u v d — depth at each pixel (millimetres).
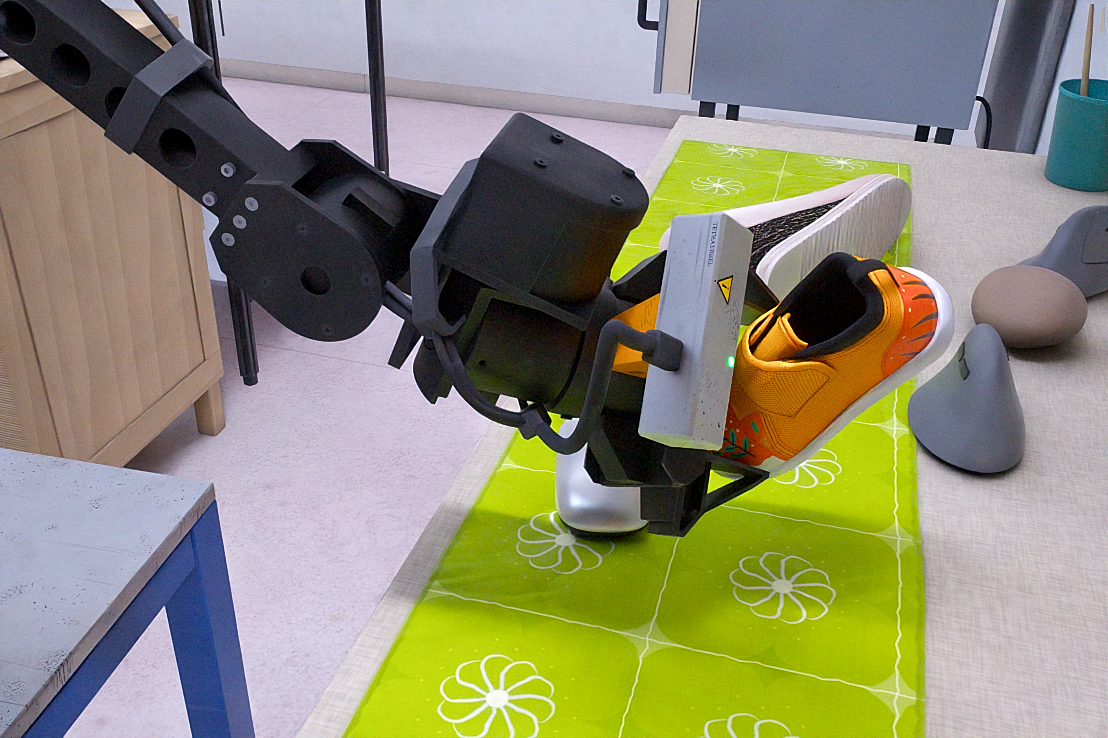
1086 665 534
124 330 1732
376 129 2701
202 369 1972
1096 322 865
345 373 2302
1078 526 631
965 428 669
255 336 2432
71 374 1623
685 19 2036
